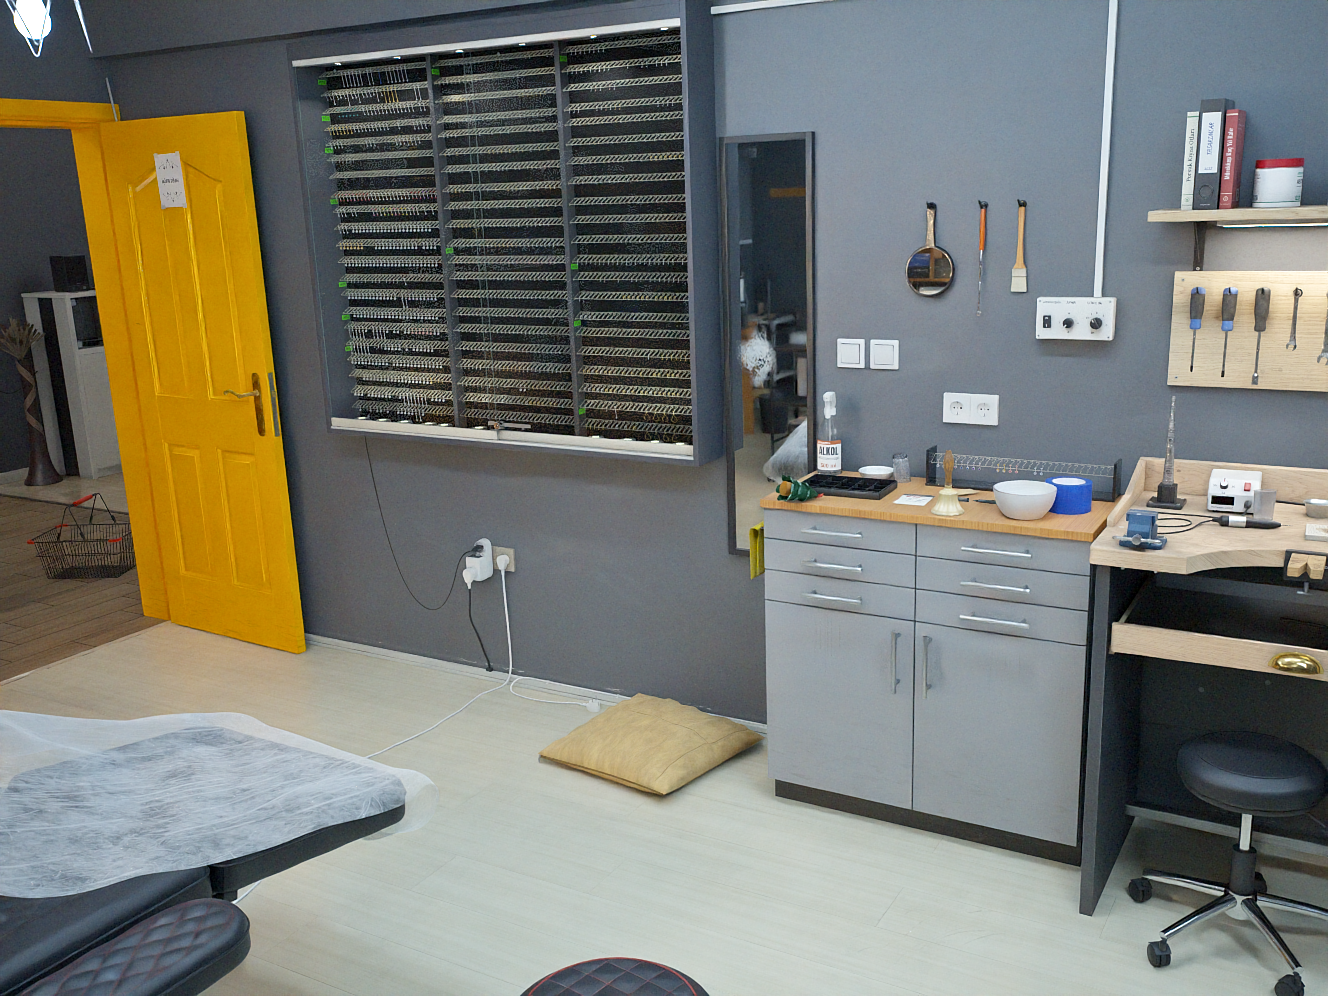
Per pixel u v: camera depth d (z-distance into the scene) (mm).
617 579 4165
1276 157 2918
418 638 4700
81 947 1965
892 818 3434
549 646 4383
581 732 3858
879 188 3407
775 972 2807
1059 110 3130
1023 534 2998
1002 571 3058
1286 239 2946
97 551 6187
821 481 3450
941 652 3190
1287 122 2890
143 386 5014
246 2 4266
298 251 4545
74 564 6227
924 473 3533
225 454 4844
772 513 3343
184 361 4845
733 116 3572
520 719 4201
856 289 3507
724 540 3919
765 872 3215
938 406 3466
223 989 2821
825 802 3532
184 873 2131
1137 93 3033
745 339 3704
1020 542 3018
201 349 4761
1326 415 2990
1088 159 3123
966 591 3117
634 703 3986
